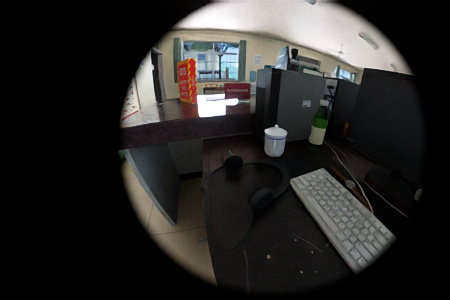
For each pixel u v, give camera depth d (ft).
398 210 0.863
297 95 1.629
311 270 0.533
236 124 2.003
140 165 1.673
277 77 1.382
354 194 1.096
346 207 0.889
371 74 1.172
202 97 3.391
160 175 2.435
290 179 1.190
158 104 2.507
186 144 3.533
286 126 1.787
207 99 2.929
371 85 1.206
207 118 1.738
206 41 11.072
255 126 2.062
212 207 0.868
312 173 1.233
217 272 0.479
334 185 1.091
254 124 2.152
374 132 1.270
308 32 10.611
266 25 9.974
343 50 13.836
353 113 1.481
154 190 1.994
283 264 0.568
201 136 1.814
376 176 1.293
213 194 0.981
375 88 1.171
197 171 4.120
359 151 1.948
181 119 1.572
